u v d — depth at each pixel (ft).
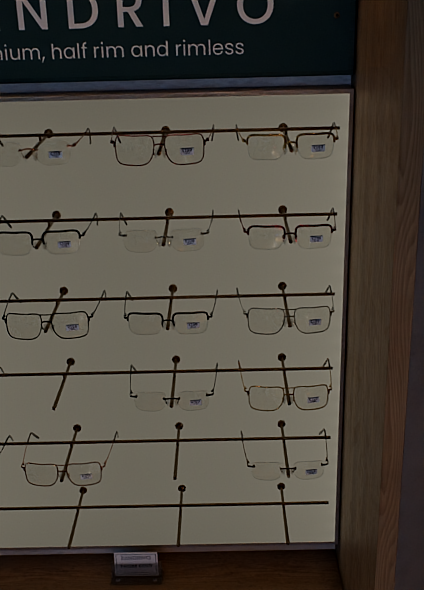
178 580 5.442
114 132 4.265
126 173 4.580
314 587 5.351
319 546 5.686
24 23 4.313
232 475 5.286
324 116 4.464
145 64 4.386
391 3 3.447
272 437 4.920
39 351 4.974
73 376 5.034
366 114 4.096
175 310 4.875
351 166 4.562
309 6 4.278
